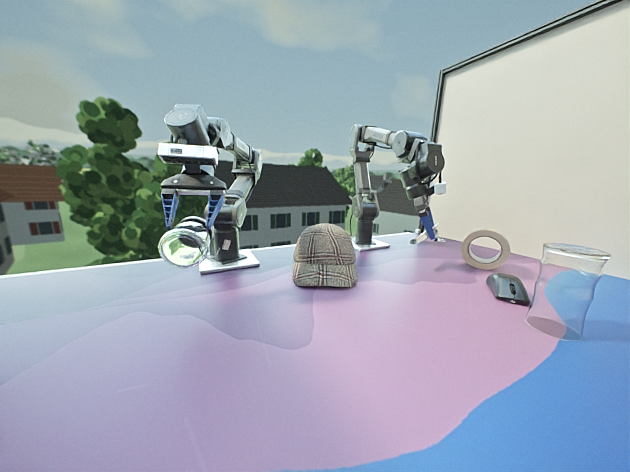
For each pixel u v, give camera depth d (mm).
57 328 341
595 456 199
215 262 610
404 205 10882
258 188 10889
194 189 434
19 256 7659
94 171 8513
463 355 314
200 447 195
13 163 7382
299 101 9974
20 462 181
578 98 666
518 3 7505
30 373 262
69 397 235
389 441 205
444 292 502
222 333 342
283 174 10929
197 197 10219
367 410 232
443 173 1041
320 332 352
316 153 10779
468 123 931
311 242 557
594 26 629
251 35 8726
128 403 231
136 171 9148
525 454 198
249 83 9467
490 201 886
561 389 265
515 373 286
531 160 769
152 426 210
